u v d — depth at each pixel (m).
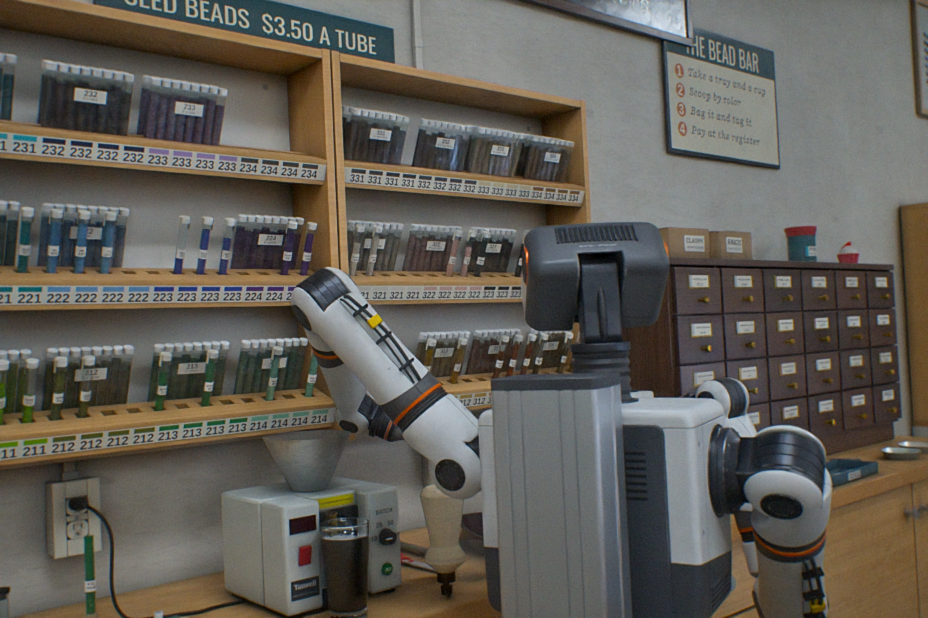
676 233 2.378
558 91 2.370
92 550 1.388
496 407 1.064
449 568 1.456
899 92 3.706
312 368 1.694
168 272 1.553
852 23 3.468
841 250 3.010
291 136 1.815
